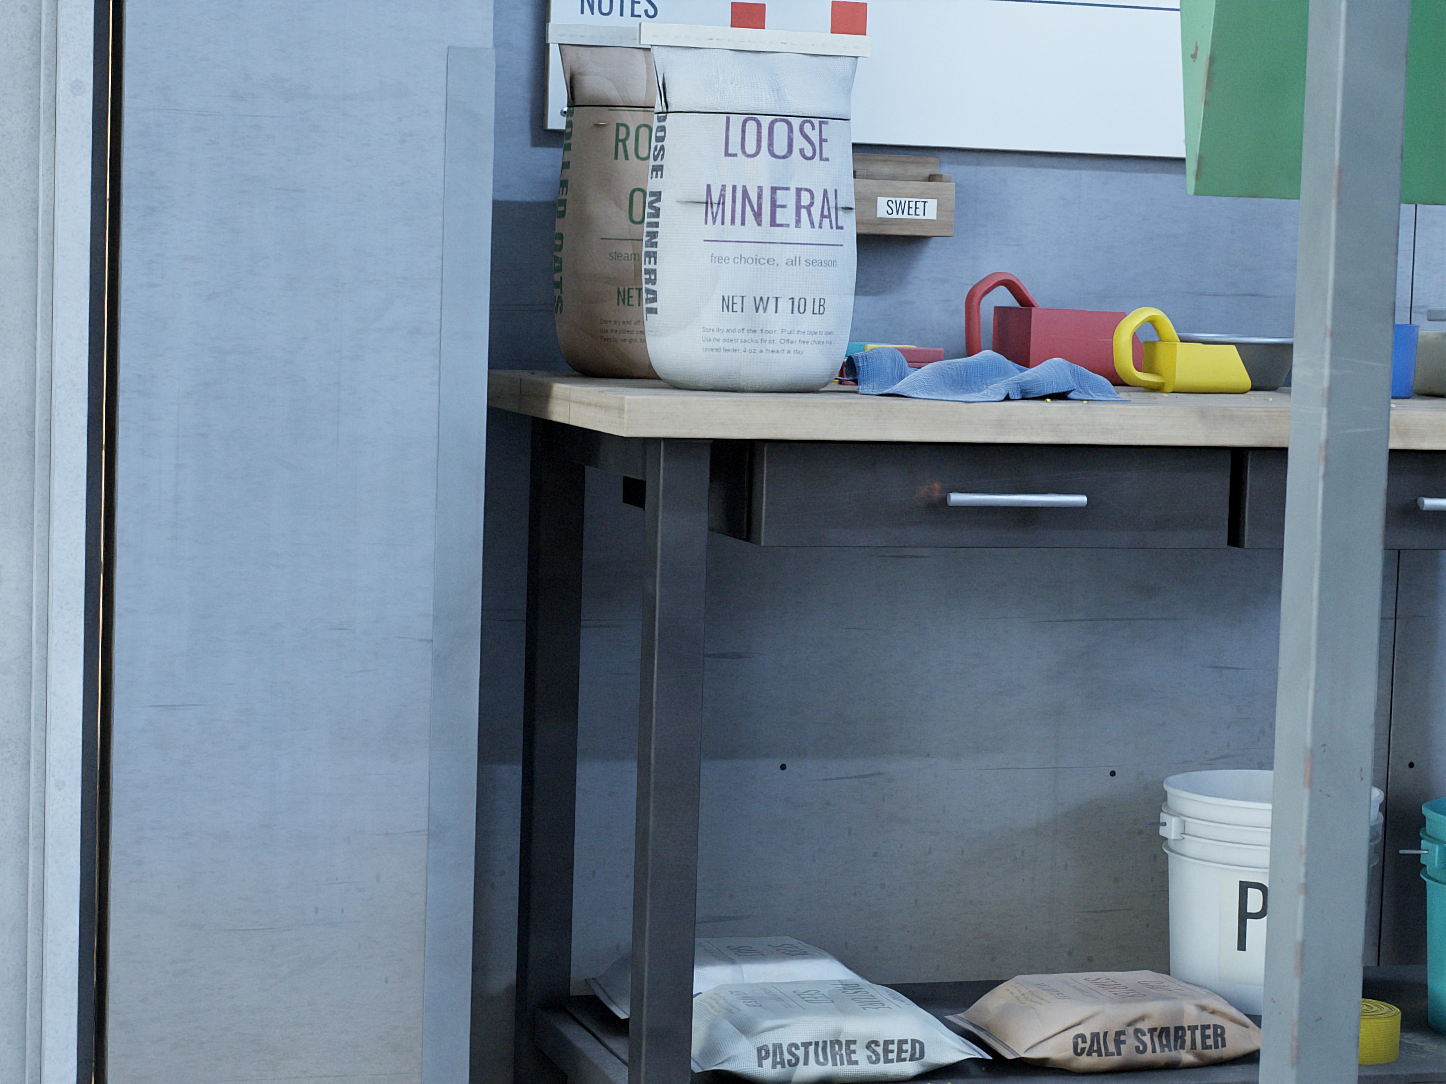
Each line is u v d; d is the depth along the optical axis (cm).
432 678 319.0
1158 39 377.0
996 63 371.4
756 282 313.3
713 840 371.6
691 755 310.3
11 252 309.7
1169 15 377.2
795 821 374.3
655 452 308.4
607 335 338.8
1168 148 378.6
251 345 311.0
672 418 301.7
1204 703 388.3
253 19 308.4
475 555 319.1
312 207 311.6
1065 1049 330.1
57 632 308.0
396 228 314.1
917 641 376.8
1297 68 179.7
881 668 375.8
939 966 381.2
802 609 372.3
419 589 318.0
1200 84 178.9
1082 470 320.7
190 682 312.2
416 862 320.3
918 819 378.8
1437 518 332.7
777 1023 322.5
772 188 313.2
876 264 371.3
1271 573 389.4
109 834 313.3
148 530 309.7
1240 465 327.6
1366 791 174.4
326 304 312.8
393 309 314.8
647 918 310.5
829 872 376.1
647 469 310.9
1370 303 171.9
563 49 340.6
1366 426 172.5
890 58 367.6
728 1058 320.3
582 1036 342.6
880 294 371.7
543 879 354.0
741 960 348.5
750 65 316.2
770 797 373.2
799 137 314.0
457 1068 323.2
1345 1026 175.3
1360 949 175.2
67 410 306.5
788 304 314.7
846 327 319.7
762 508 311.4
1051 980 344.6
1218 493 325.2
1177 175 381.3
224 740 313.6
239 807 314.6
